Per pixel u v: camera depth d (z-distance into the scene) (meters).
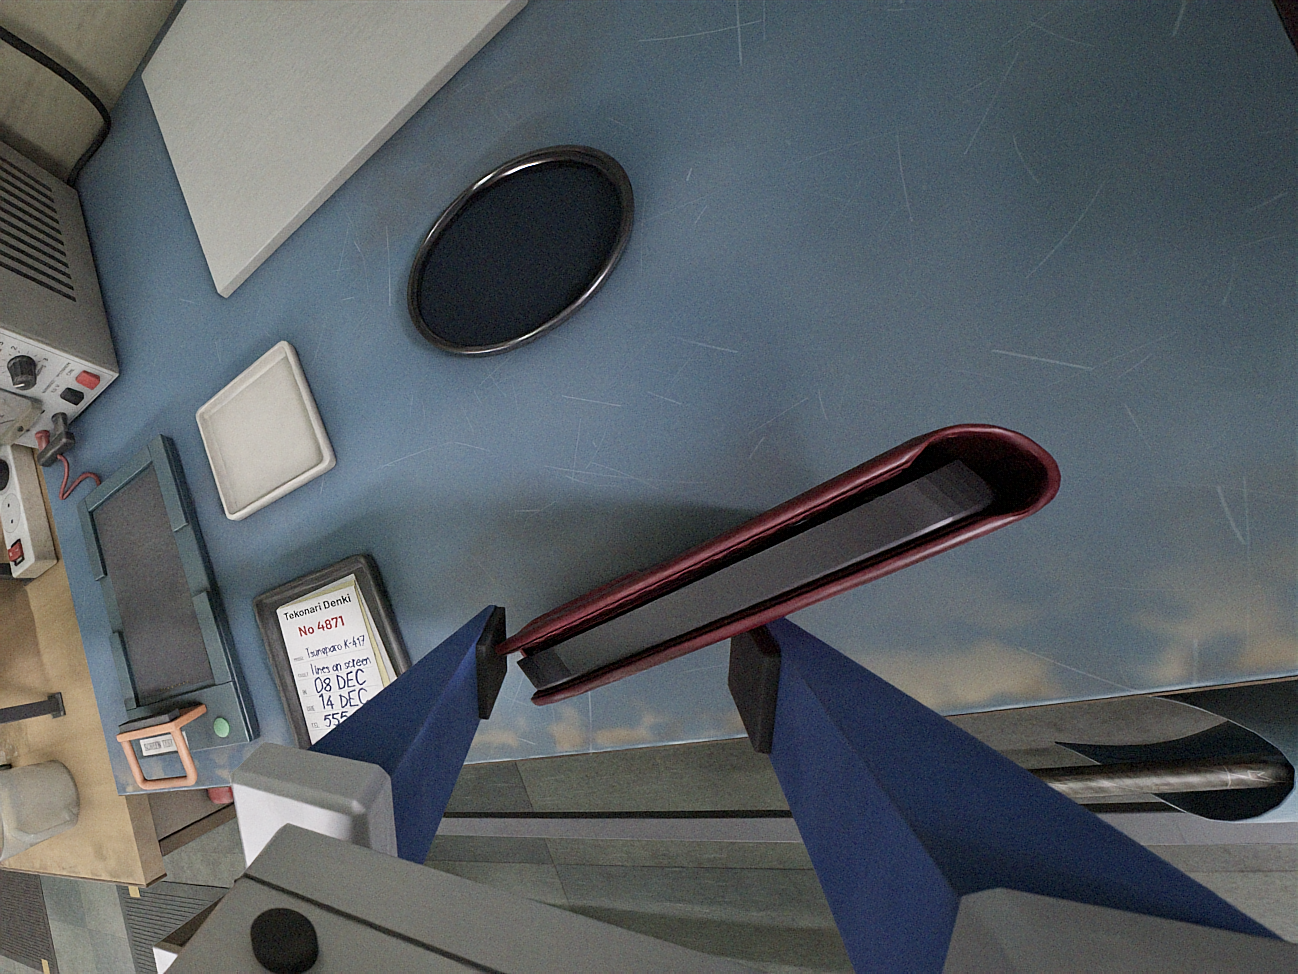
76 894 1.894
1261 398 0.108
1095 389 0.124
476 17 0.213
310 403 0.281
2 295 0.337
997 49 0.130
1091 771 0.145
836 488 0.078
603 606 0.100
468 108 0.226
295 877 0.052
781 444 0.165
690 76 0.175
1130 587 0.122
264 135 0.293
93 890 1.811
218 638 0.329
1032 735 0.507
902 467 0.074
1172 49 0.112
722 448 0.175
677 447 0.184
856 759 0.057
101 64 0.377
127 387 0.407
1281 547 0.107
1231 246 0.109
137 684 0.397
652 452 0.189
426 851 0.086
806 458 0.161
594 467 0.201
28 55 0.338
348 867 0.052
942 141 0.138
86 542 0.430
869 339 0.151
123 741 0.351
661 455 0.187
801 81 0.157
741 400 0.171
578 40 0.196
